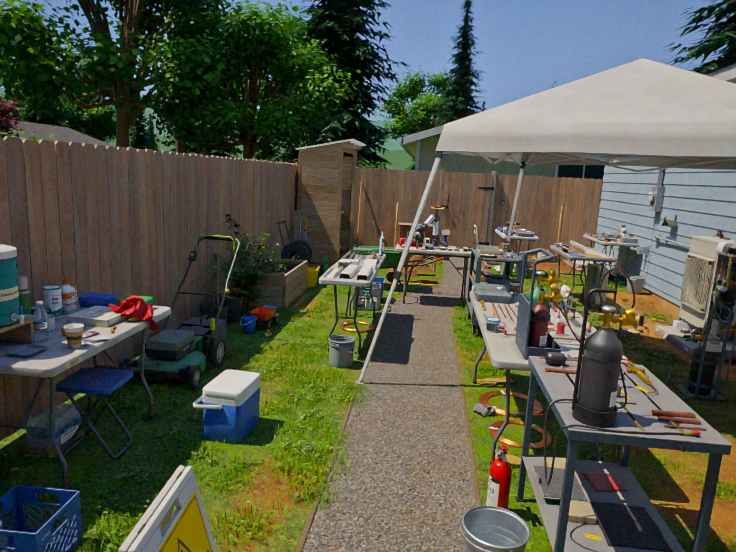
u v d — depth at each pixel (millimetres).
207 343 4519
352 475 3099
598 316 6951
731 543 2642
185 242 5491
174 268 5288
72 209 3704
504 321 3696
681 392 4583
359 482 3032
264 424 3656
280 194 8878
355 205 12234
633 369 2605
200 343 4647
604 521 2328
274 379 4450
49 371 2492
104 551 2388
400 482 3041
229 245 6734
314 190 9722
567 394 2313
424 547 2524
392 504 2843
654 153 3326
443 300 7605
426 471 3166
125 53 15519
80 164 3755
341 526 2647
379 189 12104
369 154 30518
